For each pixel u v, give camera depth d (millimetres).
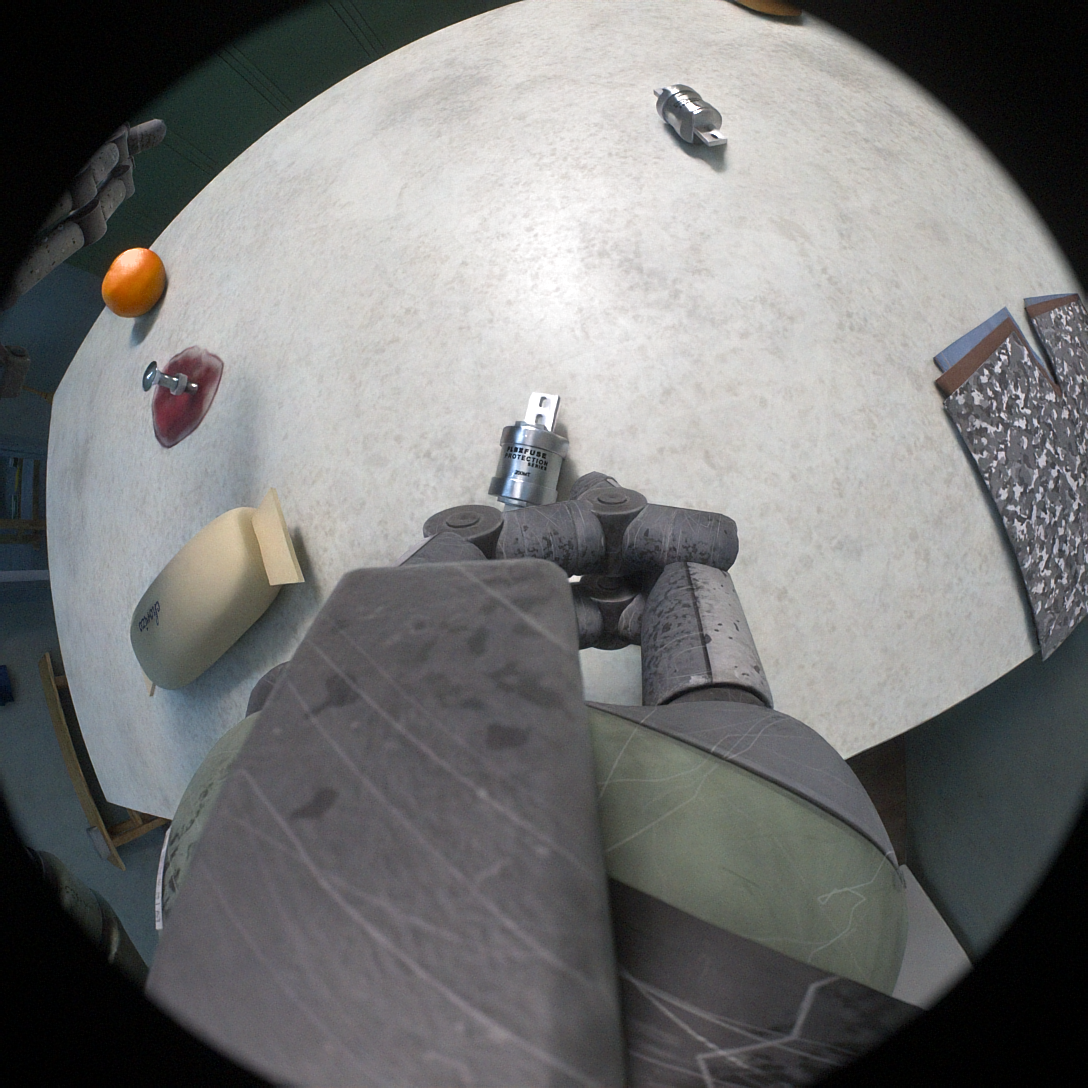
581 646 105
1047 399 119
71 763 1054
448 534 83
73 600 341
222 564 182
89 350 350
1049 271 111
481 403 201
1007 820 345
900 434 154
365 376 218
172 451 267
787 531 169
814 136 152
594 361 188
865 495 160
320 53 512
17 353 93
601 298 187
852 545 162
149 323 293
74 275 914
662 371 181
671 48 169
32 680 1082
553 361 193
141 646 211
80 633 336
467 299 203
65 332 1133
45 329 1010
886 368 155
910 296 148
